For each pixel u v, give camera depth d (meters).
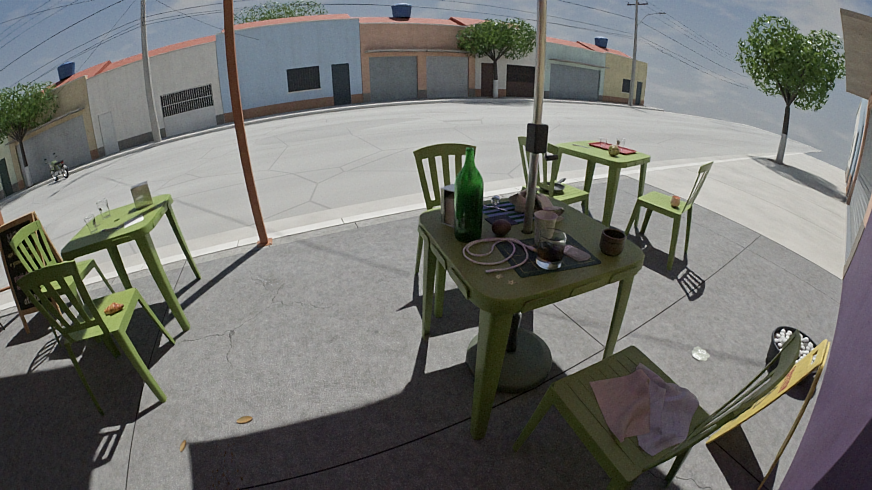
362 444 1.160
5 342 1.096
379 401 1.355
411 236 2.762
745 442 0.949
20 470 0.459
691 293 1.964
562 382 0.925
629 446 0.704
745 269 2.190
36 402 0.856
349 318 1.850
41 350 1.200
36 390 0.923
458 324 1.812
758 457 0.860
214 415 1.186
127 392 1.172
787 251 2.438
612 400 0.839
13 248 0.953
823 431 0.647
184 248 2.031
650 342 1.603
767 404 0.776
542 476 1.025
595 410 0.821
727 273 2.155
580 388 0.899
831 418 0.645
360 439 1.180
